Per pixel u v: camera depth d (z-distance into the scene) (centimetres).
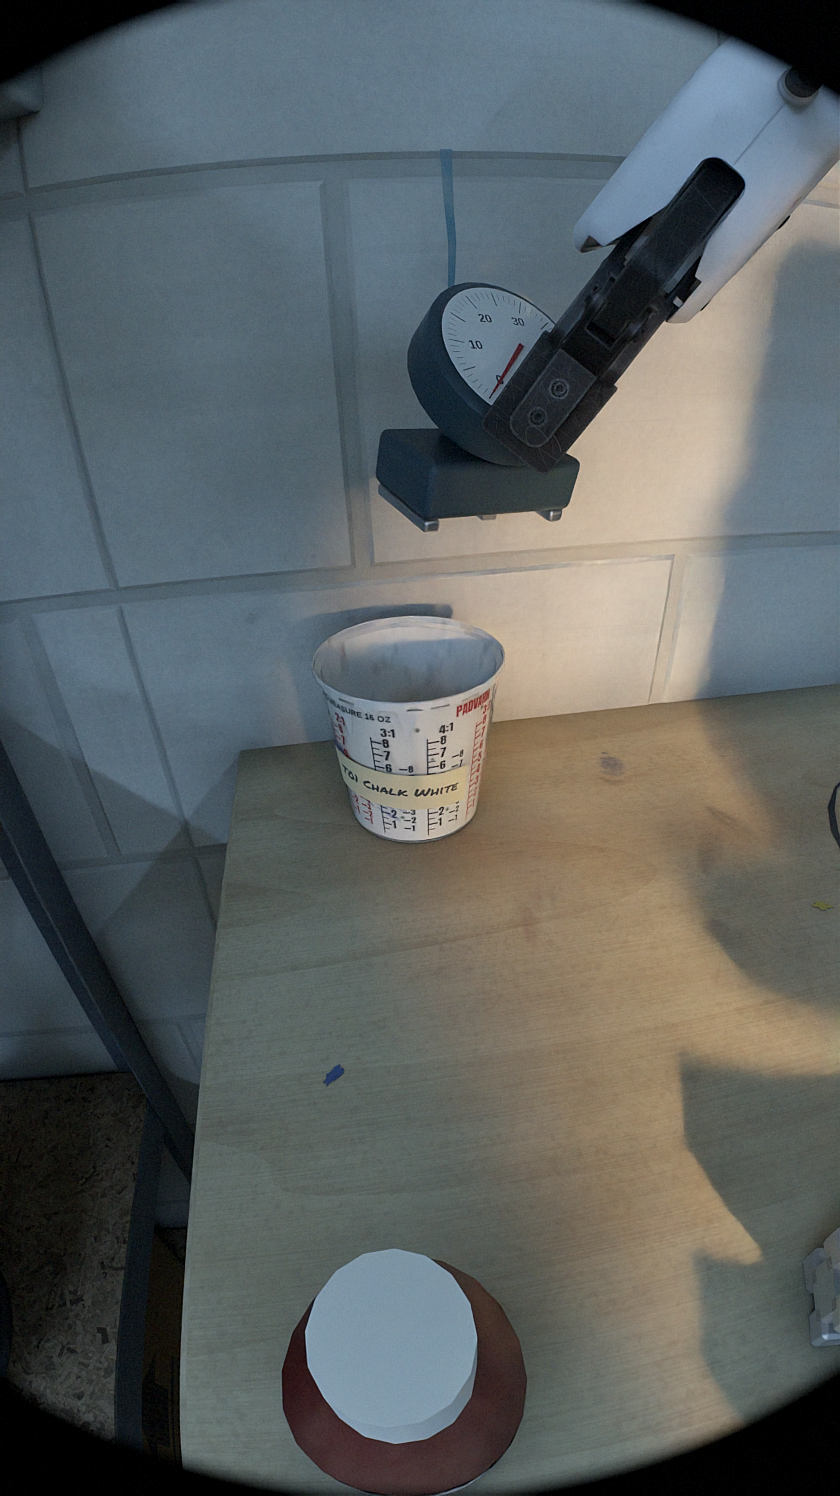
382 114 27.3
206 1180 22.2
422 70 26.4
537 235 31.0
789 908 31.4
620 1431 15.3
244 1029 27.4
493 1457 9.9
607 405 36.1
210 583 38.7
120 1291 46.3
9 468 33.4
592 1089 24.6
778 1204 20.4
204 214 28.6
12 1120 58.2
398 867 35.0
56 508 34.9
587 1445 15.1
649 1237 20.0
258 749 45.0
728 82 15.1
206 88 25.6
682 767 41.3
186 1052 62.9
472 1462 9.7
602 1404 16.1
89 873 49.1
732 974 28.5
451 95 27.1
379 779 33.6
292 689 43.0
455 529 38.8
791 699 47.5
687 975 28.6
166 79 25.1
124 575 37.5
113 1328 43.9
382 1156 22.9
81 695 41.2
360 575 39.7
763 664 47.2
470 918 32.0
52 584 37.1
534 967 29.5
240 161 27.6
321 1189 21.9
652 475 38.6
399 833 36.1
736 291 33.4
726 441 38.0
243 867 35.5
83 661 40.0
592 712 47.1
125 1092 60.9
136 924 52.6
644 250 16.3
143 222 28.4
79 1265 47.8
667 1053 25.6
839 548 42.9
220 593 39.1
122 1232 50.2
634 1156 22.3
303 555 38.4
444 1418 8.8
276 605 39.8
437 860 35.4
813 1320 16.8
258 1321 18.4
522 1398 10.8
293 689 43.0
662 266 16.4
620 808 38.3
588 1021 27.1
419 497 26.8
